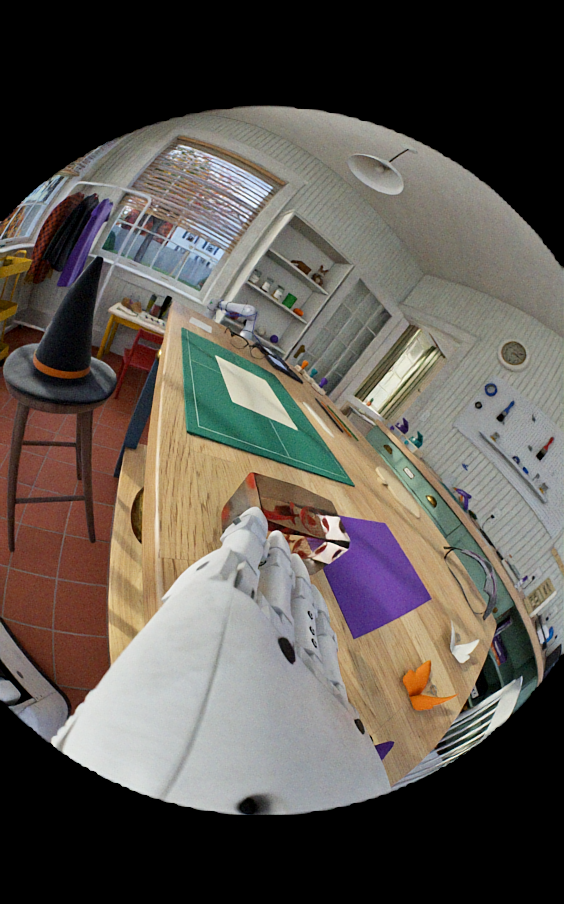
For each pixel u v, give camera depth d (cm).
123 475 98.0
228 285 203.7
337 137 76.0
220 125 77.2
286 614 6.8
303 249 192.6
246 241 179.0
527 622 69.6
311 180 143.9
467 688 16.9
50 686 34.9
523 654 79.7
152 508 17.0
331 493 34.6
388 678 15.0
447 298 204.9
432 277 221.9
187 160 111.0
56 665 47.5
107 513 103.5
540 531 110.1
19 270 72.0
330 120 47.9
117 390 162.0
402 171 86.8
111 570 68.0
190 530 16.8
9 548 61.9
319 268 208.8
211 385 37.9
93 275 40.0
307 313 223.0
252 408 40.4
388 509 44.3
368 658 16.0
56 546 77.8
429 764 26.8
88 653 58.3
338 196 158.7
